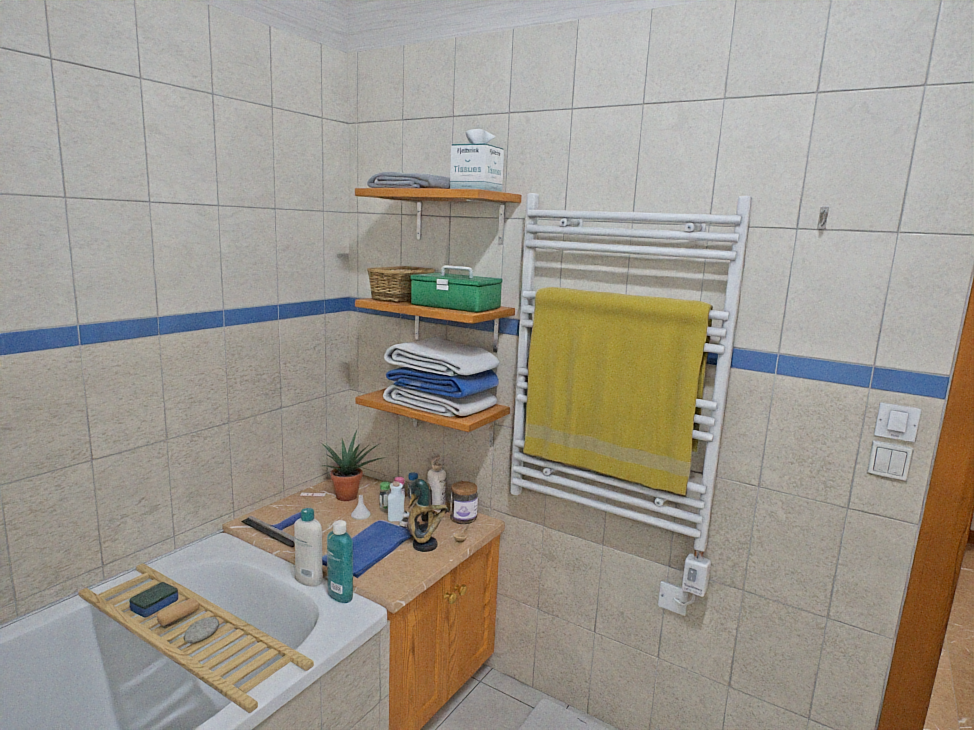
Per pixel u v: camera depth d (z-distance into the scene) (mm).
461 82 1901
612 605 1913
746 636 1703
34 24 1363
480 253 1964
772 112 1465
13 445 1453
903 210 1361
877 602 1514
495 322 1969
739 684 1736
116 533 1694
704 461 1617
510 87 1818
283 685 1340
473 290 1768
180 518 1852
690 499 1639
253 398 2008
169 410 1769
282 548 1852
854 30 1355
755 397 1590
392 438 2300
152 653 1734
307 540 1668
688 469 1611
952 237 1322
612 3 1629
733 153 1525
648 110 1617
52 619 1527
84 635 1589
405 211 2097
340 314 2278
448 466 2177
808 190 1452
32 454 1490
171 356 1750
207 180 1760
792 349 1525
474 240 1968
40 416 1492
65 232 1477
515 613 2123
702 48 1524
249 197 1883
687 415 1586
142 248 1635
